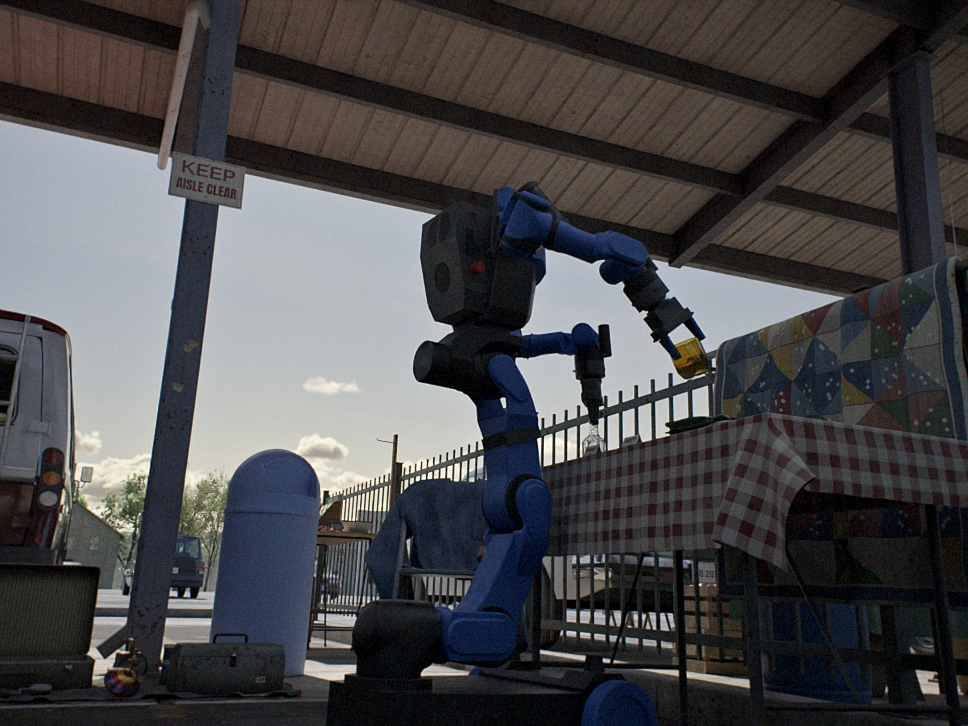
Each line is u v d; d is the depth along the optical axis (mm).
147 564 4160
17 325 5257
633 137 8344
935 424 2235
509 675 2385
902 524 2308
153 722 2674
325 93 7400
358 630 2096
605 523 2216
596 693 2100
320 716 2889
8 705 3009
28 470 5058
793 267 10414
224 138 4764
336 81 7416
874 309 2461
